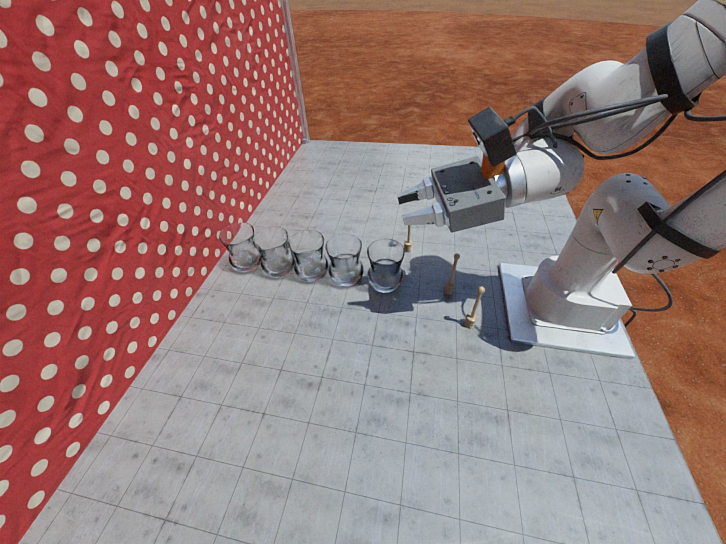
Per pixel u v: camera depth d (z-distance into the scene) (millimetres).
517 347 600
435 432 504
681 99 342
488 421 512
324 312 679
